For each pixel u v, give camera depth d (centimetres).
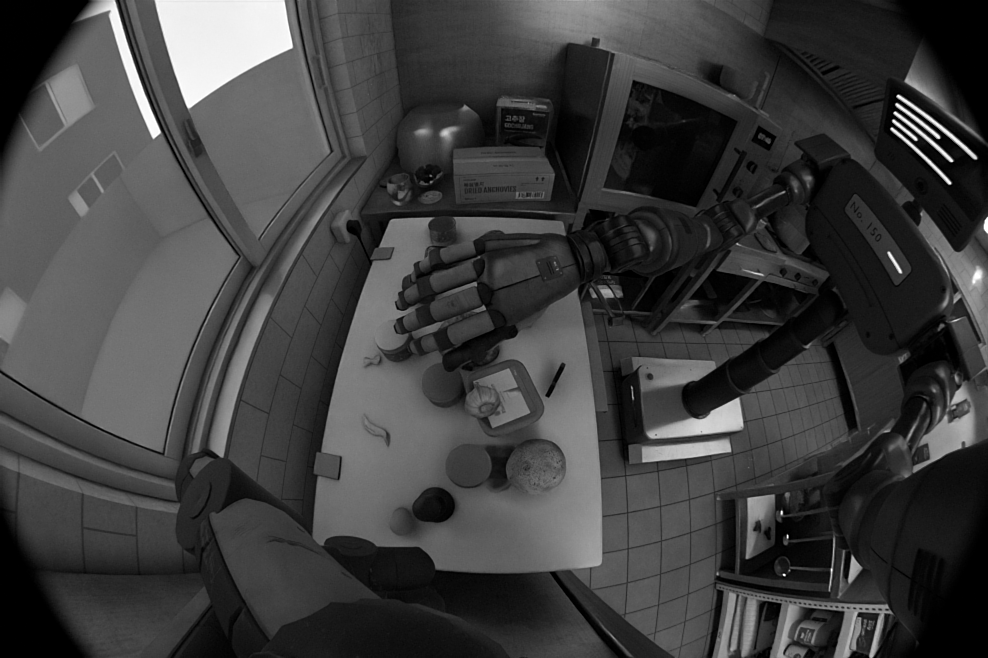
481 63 92.4
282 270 56.5
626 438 127.6
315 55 46.5
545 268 40.1
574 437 54.2
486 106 113.3
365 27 53.2
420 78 97.6
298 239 62.3
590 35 74.5
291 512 5.4
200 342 38.6
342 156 83.4
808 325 51.9
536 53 86.7
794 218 87.5
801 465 97.8
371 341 64.4
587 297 161.7
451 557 41.6
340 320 84.8
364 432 53.3
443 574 54.8
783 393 143.7
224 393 40.0
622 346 163.0
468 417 56.0
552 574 58.7
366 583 8.1
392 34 73.2
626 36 70.9
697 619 73.3
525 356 63.4
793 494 86.2
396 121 107.6
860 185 21.1
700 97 50.3
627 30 67.8
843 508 10.5
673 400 116.7
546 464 43.1
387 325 59.8
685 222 46.0
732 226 54.7
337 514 43.9
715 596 79.4
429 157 97.8
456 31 76.6
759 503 90.8
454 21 71.8
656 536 106.2
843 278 34.2
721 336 168.7
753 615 48.6
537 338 65.8
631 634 21.6
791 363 156.9
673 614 79.0
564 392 59.1
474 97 108.8
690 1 41.5
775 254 93.3
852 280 31.0
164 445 25.7
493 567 40.8
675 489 118.6
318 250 68.7
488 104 112.3
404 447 52.3
